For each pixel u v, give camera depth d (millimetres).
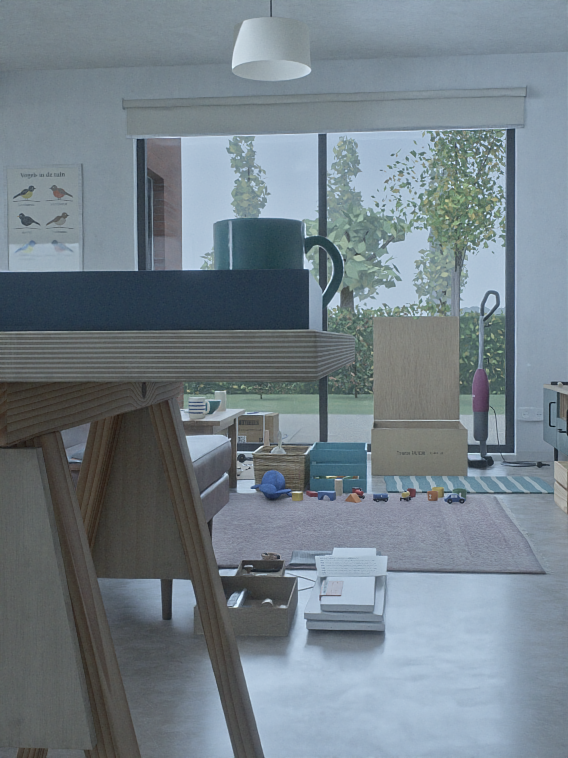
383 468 5929
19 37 6140
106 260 6873
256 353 589
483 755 1918
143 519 1143
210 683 2331
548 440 6299
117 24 5899
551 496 5102
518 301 6594
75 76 6852
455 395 6580
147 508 1142
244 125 6727
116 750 676
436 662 2475
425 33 6104
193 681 2346
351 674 2389
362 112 6643
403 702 2202
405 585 3258
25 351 603
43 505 662
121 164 6840
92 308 615
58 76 6864
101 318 615
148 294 612
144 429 1139
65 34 6085
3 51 6432
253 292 607
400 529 4190
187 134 6765
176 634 2724
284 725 2074
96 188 6863
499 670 2412
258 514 4574
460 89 6532
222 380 593
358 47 6387
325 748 1955
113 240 6863
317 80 6682
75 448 3160
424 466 5904
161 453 1094
